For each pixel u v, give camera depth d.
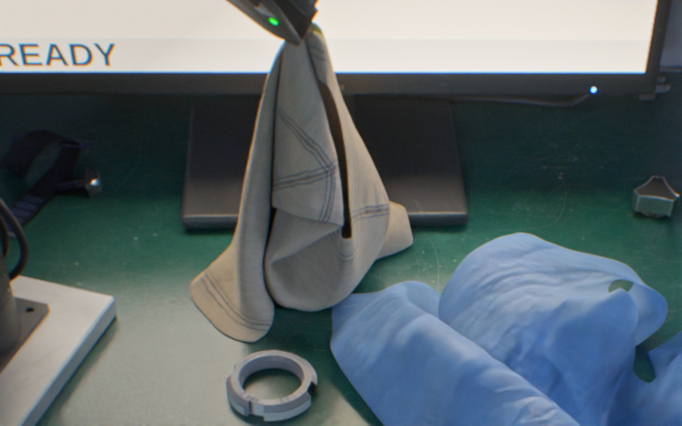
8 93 0.931
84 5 0.889
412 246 0.971
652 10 0.933
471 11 0.920
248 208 0.858
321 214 0.846
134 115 1.078
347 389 0.855
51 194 0.989
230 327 0.890
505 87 0.967
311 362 0.872
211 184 0.989
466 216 0.982
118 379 0.849
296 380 0.858
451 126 1.069
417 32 0.927
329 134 0.830
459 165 1.030
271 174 0.877
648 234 0.999
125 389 0.843
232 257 0.919
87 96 1.095
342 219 0.859
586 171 1.056
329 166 0.831
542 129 1.099
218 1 0.896
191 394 0.843
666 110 1.132
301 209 0.846
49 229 0.960
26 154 0.986
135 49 0.915
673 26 1.176
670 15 1.168
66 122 1.065
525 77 0.963
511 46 0.943
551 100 1.120
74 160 1.012
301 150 0.830
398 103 1.089
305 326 0.898
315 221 0.864
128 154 1.036
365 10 0.911
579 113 1.121
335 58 0.936
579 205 1.021
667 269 0.968
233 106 1.071
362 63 0.941
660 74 1.177
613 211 1.018
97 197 0.992
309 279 0.904
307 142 0.826
